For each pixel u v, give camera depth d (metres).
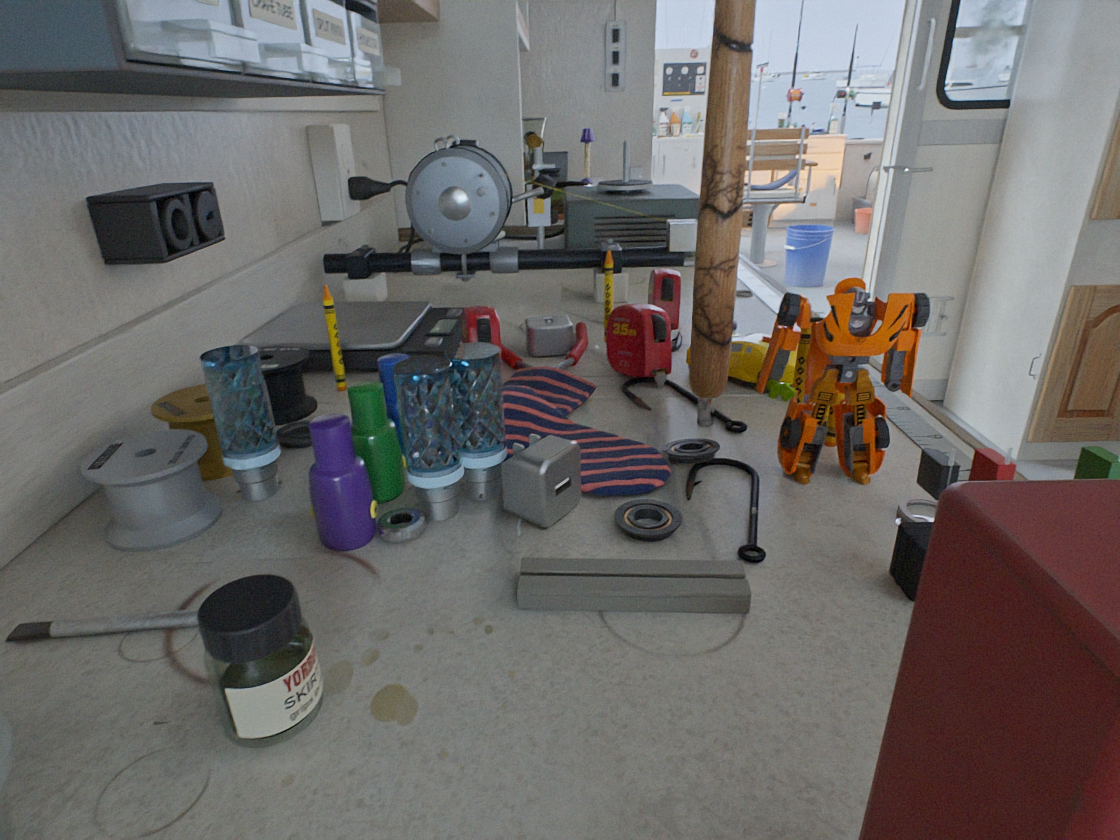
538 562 0.346
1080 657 0.096
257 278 0.688
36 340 0.417
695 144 6.491
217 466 0.460
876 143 6.969
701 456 0.447
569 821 0.232
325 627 0.323
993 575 0.116
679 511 0.409
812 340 0.427
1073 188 2.056
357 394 0.399
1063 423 2.264
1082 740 0.096
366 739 0.264
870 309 0.394
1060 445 2.320
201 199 0.524
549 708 0.276
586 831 0.229
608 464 0.449
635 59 2.337
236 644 0.242
